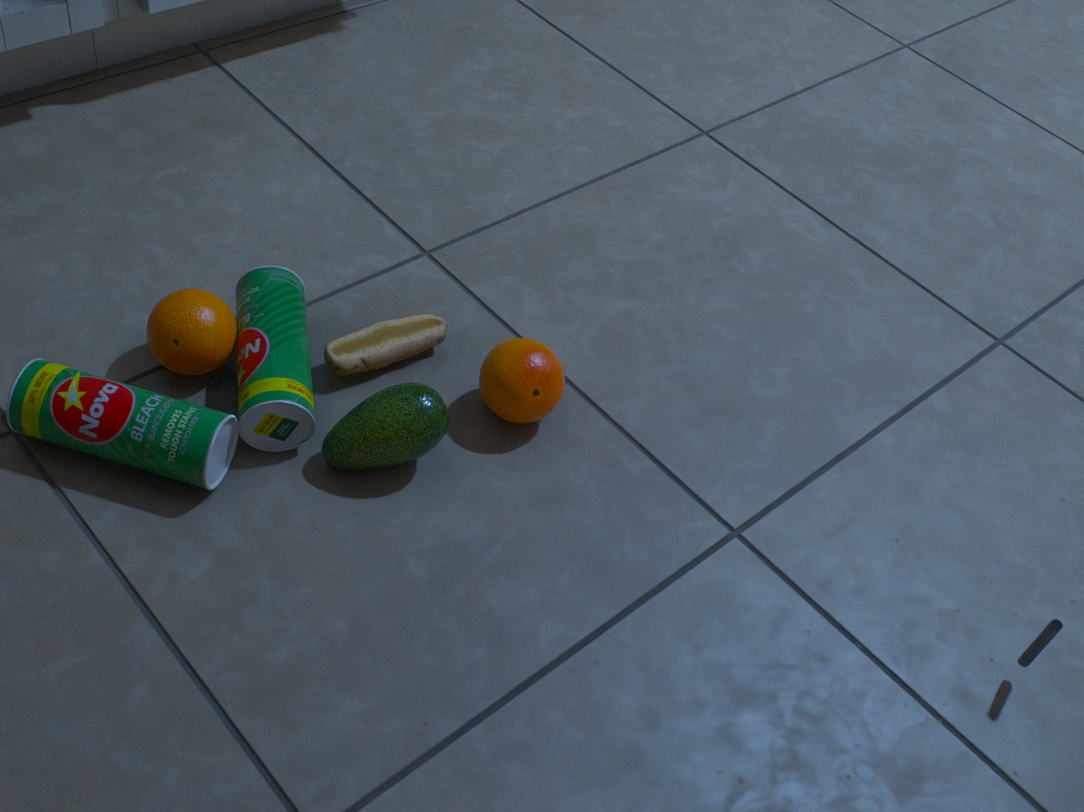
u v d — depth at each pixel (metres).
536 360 1.057
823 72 1.654
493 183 1.362
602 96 1.526
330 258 1.231
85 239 1.195
